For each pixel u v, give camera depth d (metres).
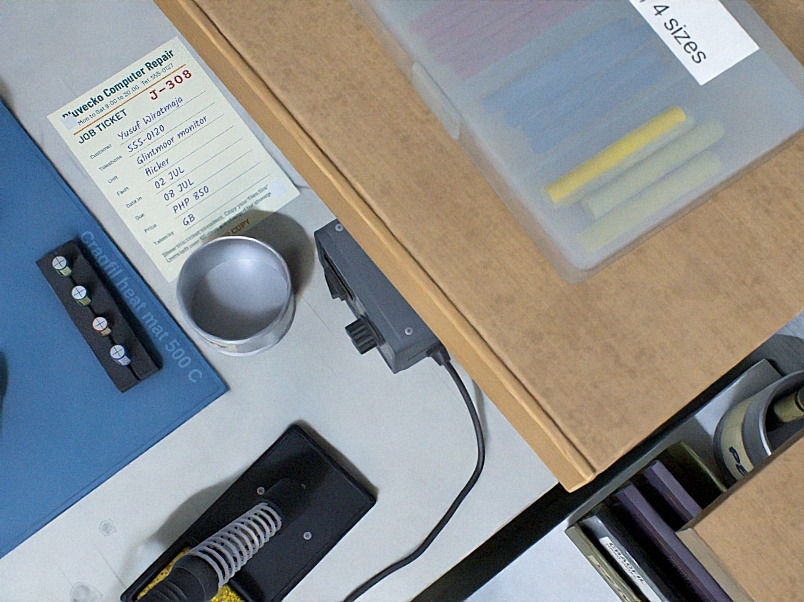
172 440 0.734
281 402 0.741
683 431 0.736
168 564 0.690
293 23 0.346
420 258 0.327
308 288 0.760
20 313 0.752
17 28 0.809
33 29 0.808
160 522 0.721
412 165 0.334
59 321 0.751
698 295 0.324
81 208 0.770
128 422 0.734
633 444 0.314
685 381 0.318
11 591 0.710
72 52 0.804
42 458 0.728
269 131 0.363
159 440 0.732
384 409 0.740
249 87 0.343
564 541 0.718
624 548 0.646
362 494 0.713
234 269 0.760
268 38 0.345
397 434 0.735
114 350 0.714
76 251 0.751
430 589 1.428
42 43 0.806
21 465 0.727
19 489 0.723
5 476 0.725
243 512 0.711
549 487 0.727
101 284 0.745
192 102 0.794
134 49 0.805
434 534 0.715
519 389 0.317
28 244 0.765
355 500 0.713
